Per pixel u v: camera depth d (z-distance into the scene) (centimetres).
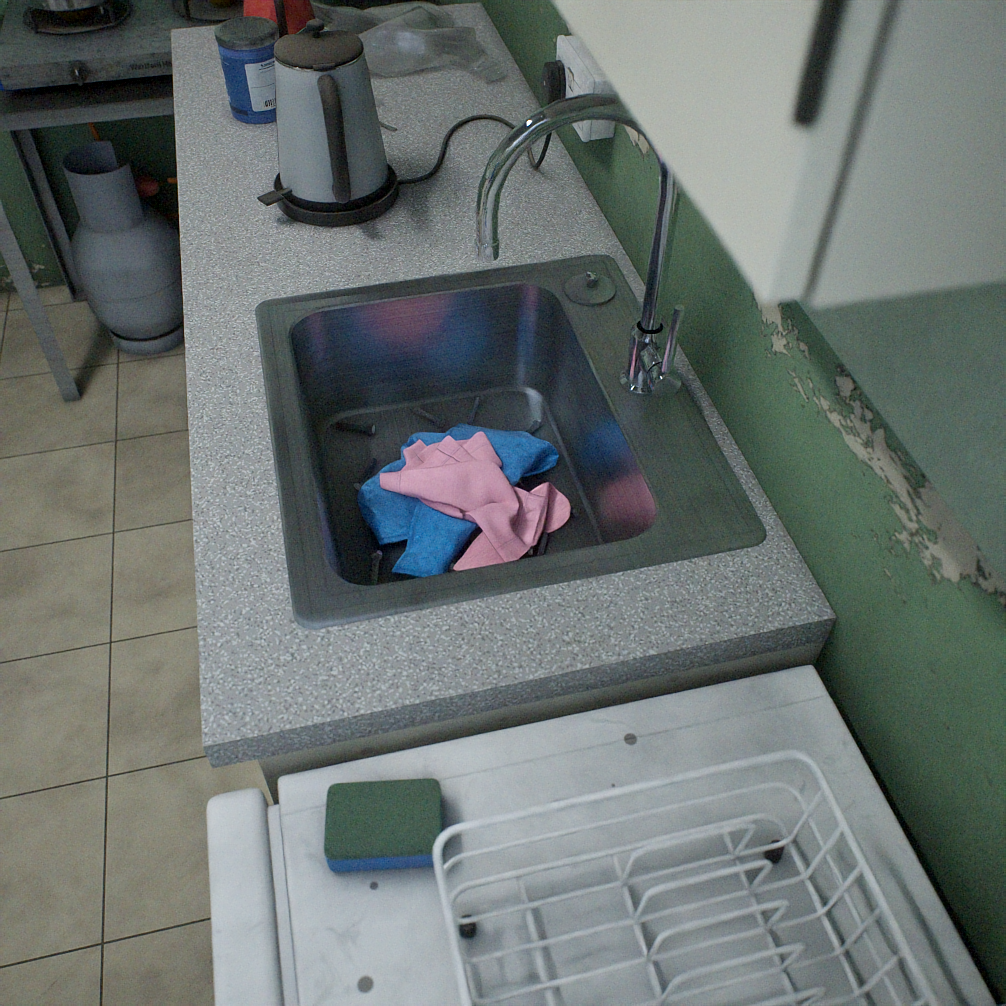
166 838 170.9
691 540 101.3
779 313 96.4
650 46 44.6
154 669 194.0
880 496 84.4
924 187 35.5
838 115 32.7
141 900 163.7
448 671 90.8
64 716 186.8
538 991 75.1
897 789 89.9
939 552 77.4
